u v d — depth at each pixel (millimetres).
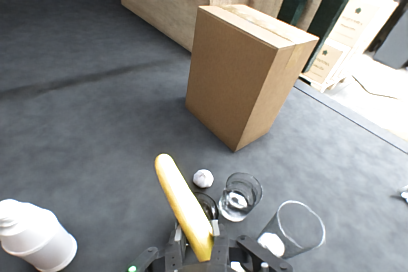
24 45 907
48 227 308
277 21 563
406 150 808
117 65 913
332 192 612
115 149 596
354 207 587
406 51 2926
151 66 954
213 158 631
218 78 586
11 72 764
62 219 446
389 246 522
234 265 380
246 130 602
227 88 574
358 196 617
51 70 811
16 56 839
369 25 1782
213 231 206
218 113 645
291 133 775
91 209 470
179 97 821
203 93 664
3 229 266
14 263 382
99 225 449
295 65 528
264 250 162
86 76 820
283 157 681
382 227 557
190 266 156
